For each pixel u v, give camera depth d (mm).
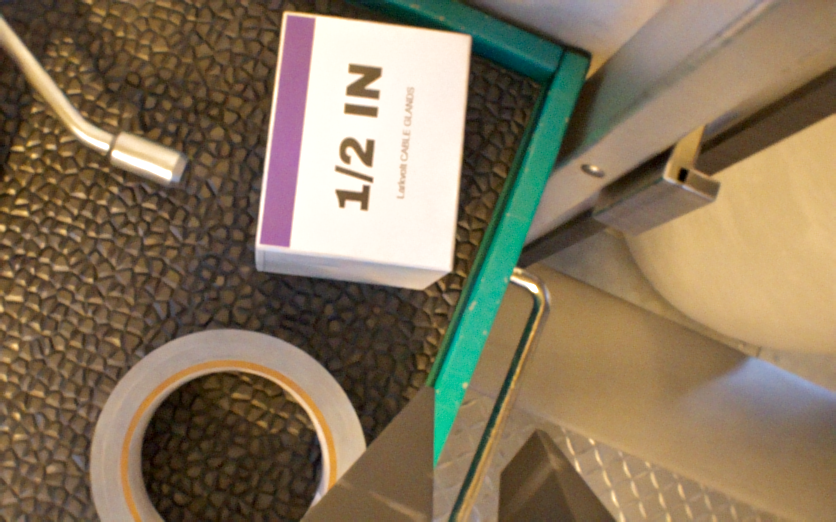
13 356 456
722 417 1461
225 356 416
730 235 1078
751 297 1129
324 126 402
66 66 472
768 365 1475
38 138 467
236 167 470
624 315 1471
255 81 475
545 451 138
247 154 471
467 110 478
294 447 457
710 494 1450
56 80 471
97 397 456
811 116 407
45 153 467
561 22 455
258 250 400
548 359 1458
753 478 1453
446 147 403
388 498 112
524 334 551
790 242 969
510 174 480
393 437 124
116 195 466
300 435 458
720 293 1188
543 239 806
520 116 479
